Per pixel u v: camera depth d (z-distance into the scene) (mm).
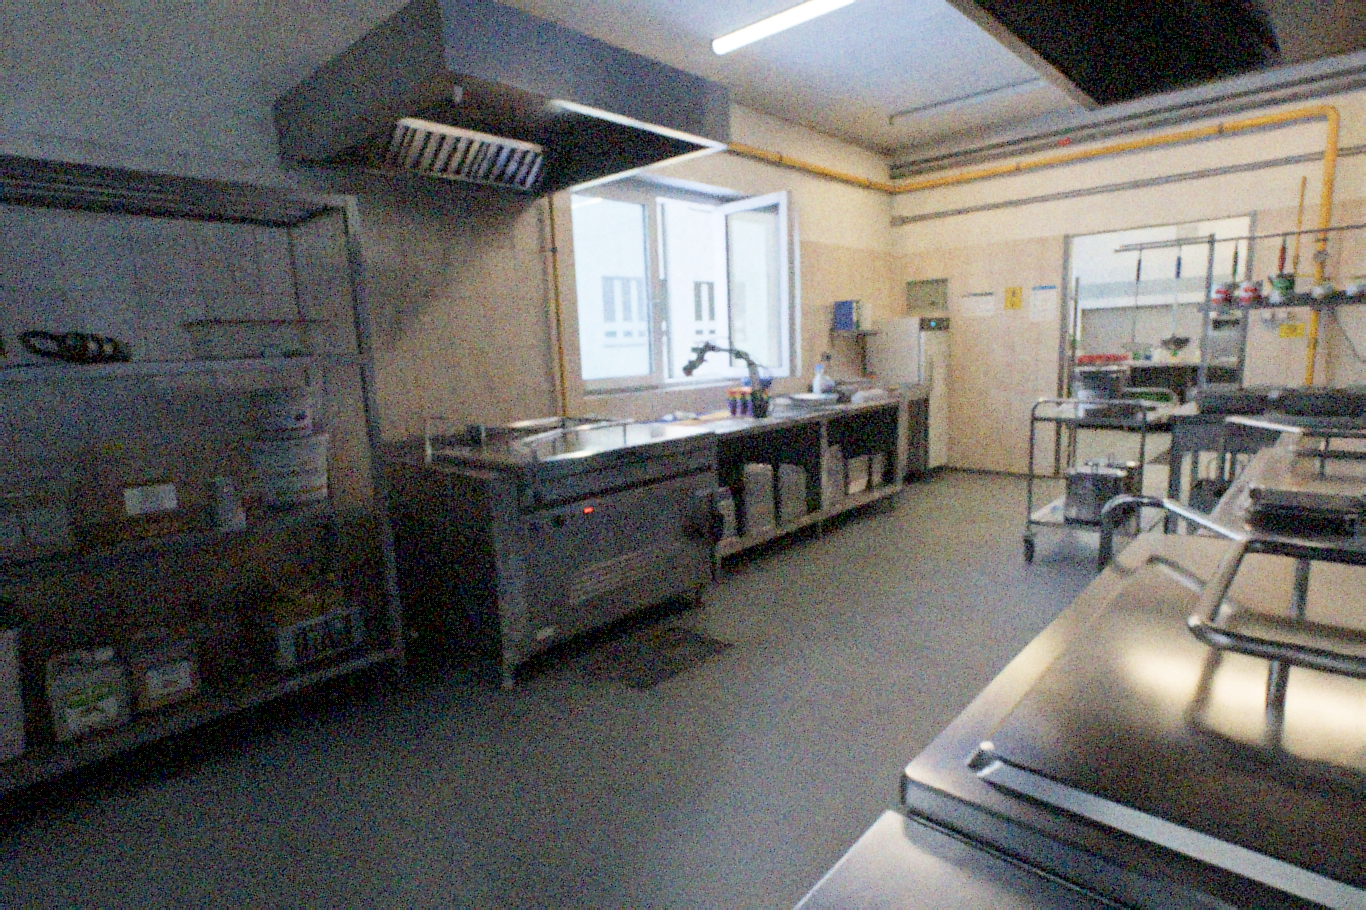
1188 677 777
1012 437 6592
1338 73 4773
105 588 2749
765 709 2621
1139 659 824
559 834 1991
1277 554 1025
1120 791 591
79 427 2656
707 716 2588
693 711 2628
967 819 615
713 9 3886
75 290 2618
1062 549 4382
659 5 3816
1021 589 3732
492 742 2473
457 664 3105
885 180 6914
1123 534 3846
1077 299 6586
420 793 2202
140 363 2163
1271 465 1801
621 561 3188
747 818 2026
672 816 2047
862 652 3063
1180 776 608
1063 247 6086
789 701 2672
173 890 1837
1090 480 3987
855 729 2463
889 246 7074
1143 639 876
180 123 2811
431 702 2775
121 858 1965
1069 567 4046
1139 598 1008
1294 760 623
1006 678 829
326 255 3240
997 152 6273
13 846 2032
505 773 2289
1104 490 3969
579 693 2800
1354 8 1847
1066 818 587
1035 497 5772
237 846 1995
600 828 2009
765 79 4958
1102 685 767
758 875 1808
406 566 3218
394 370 3512
